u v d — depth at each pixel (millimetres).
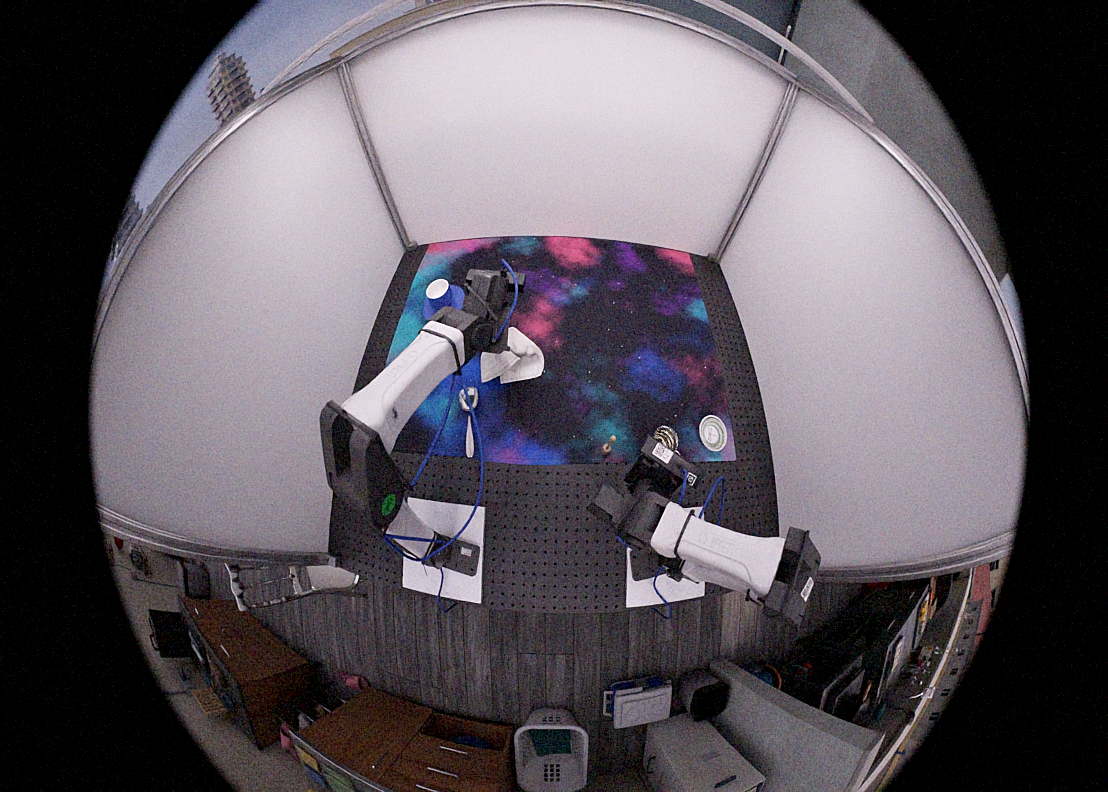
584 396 742
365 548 579
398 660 1050
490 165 702
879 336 289
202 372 192
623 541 407
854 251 316
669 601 548
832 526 407
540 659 1126
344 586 825
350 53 216
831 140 249
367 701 745
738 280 850
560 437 703
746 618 1160
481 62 390
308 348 519
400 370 292
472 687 1039
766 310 708
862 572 264
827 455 460
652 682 997
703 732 697
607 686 1065
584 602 566
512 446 692
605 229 935
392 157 604
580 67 419
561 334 809
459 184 753
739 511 637
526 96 501
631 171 711
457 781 438
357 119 421
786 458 622
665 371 776
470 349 397
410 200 774
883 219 199
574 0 227
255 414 348
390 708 773
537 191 801
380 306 852
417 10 1755
